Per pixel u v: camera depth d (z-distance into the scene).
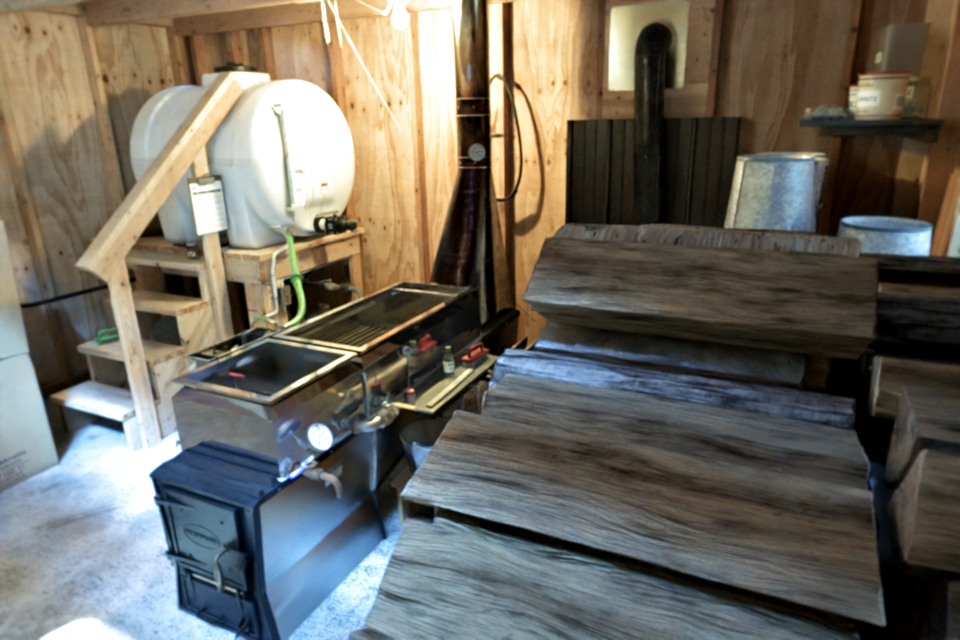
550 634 0.441
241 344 2.576
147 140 3.845
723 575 0.432
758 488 0.487
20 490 3.050
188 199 3.865
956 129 2.322
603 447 0.547
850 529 0.447
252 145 3.487
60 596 2.357
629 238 0.710
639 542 0.462
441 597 0.477
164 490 2.070
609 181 3.609
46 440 3.206
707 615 0.410
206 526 2.036
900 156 3.025
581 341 0.724
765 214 2.009
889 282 0.922
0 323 2.954
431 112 4.102
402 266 4.555
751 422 0.543
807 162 1.974
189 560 2.123
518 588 0.459
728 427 0.535
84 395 3.533
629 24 3.356
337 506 2.354
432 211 4.314
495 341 3.482
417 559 0.494
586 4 3.503
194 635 2.163
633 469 0.521
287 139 3.599
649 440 0.542
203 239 3.602
